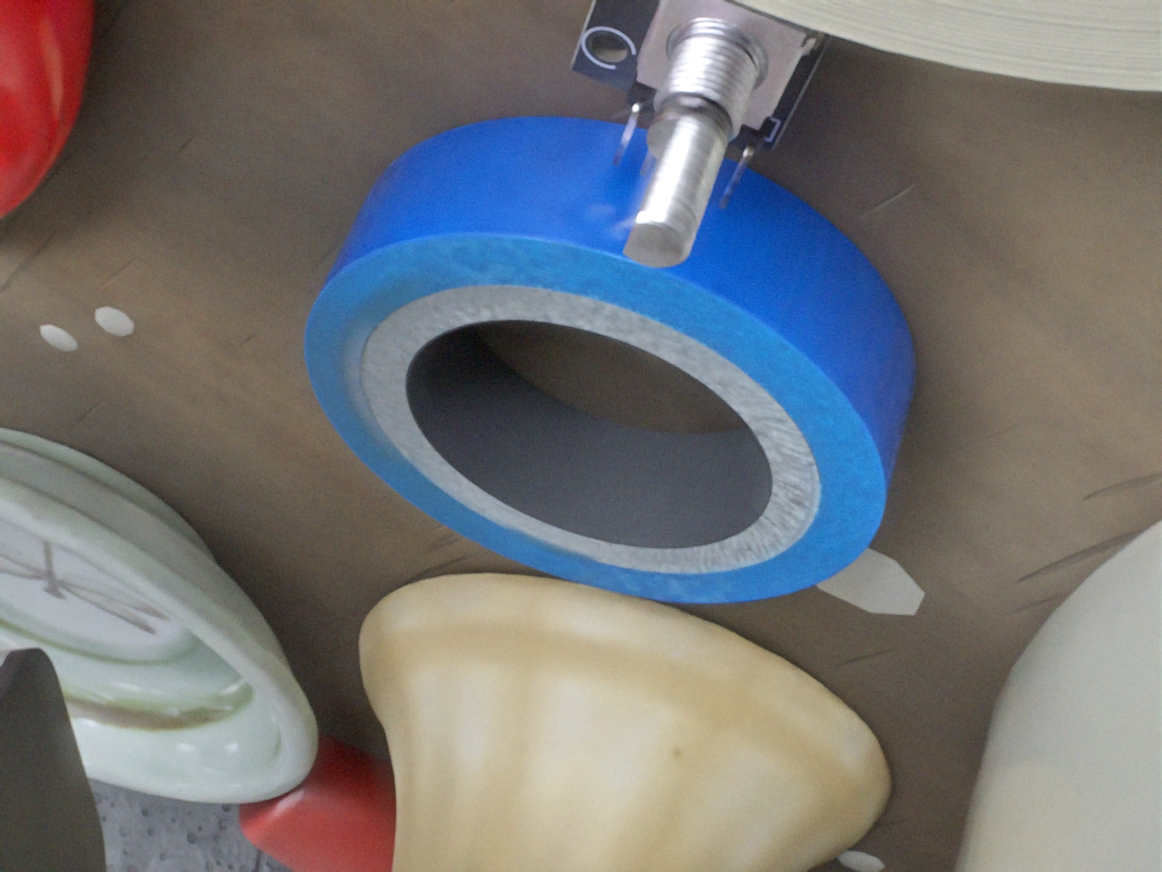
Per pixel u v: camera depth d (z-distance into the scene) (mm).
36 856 125
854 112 160
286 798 298
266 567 272
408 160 180
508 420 206
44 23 162
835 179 168
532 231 164
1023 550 208
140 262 214
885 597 224
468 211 168
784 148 166
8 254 222
